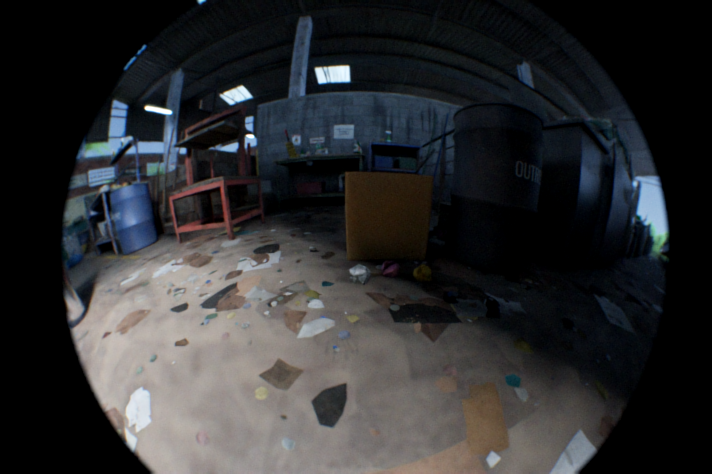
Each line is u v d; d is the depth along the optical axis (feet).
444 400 0.703
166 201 4.557
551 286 1.581
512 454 0.292
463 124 1.759
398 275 2.054
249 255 2.567
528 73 8.202
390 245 2.360
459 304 1.492
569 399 0.374
